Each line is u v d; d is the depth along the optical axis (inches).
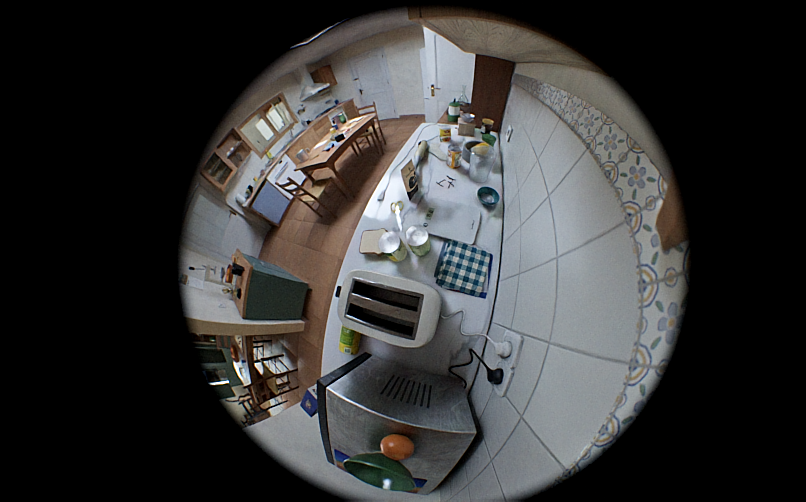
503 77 13.90
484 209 22.76
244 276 21.58
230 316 13.11
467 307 18.60
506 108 21.29
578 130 4.15
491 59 9.81
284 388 36.63
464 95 42.19
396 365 15.62
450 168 25.89
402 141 84.06
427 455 4.78
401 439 4.97
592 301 4.25
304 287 50.10
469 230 20.95
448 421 7.02
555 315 6.84
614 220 3.23
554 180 8.48
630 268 2.29
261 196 45.07
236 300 19.14
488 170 25.61
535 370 6.50
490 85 17.40
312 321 51.18
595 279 4.35
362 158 80.80
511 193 19.43
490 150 25.16
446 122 33.24
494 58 9.27
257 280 25.79
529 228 12.89
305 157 41.77
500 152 29.23
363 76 50.64
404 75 55.15
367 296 13.77
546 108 6.90
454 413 8.14
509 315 13.38
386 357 16.92
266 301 29.51
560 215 7.93
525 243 13.41
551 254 8.74
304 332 49.42
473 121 27.06
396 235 17.62
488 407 9.17
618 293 2.77
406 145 29.33
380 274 12.67
